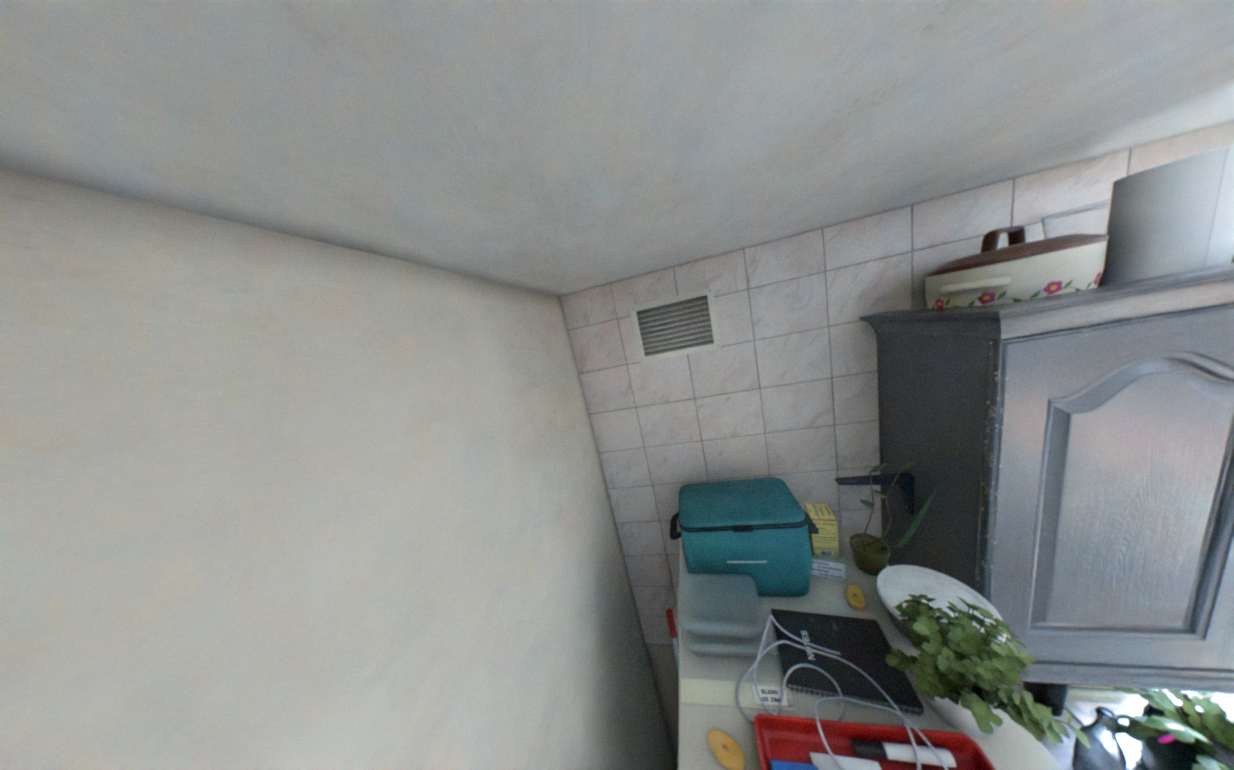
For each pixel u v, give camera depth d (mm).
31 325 165
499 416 544
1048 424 491
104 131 156
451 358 456
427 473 385
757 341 841
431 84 168
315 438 279
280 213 251
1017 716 388
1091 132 469
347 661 276
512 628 490
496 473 512
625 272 769
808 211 572
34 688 152
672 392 927
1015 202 663
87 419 176
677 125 246
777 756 454
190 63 135
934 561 703
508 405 576
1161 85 359
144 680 180
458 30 144
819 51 202
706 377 895
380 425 338
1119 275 511
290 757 232
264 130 174
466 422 464
